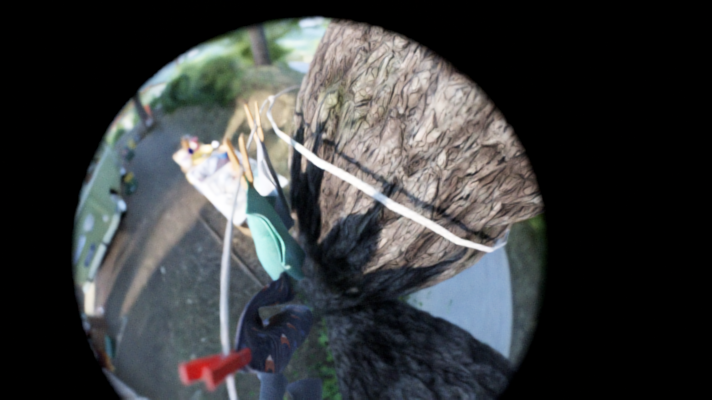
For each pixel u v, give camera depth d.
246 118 1.862
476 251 0.185
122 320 1.145
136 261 1.469
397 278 0.300
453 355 0.217
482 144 0.062
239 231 1.644
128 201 1.874
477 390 0.100
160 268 1.463
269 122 1.802
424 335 0.341
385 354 0.393
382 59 0.071
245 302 1.408
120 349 0.962
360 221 0.231
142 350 1.070
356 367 0.427
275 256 0.370
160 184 1.955
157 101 2.660
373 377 0.327
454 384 0.152
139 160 2.422
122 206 1.639
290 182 0.411
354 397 0.316
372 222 0.227
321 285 0.630
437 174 0.129
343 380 0.433
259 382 1.150
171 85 1.439
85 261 0.714
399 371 0.285
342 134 0.169
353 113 0.138
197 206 1.761
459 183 0.125
